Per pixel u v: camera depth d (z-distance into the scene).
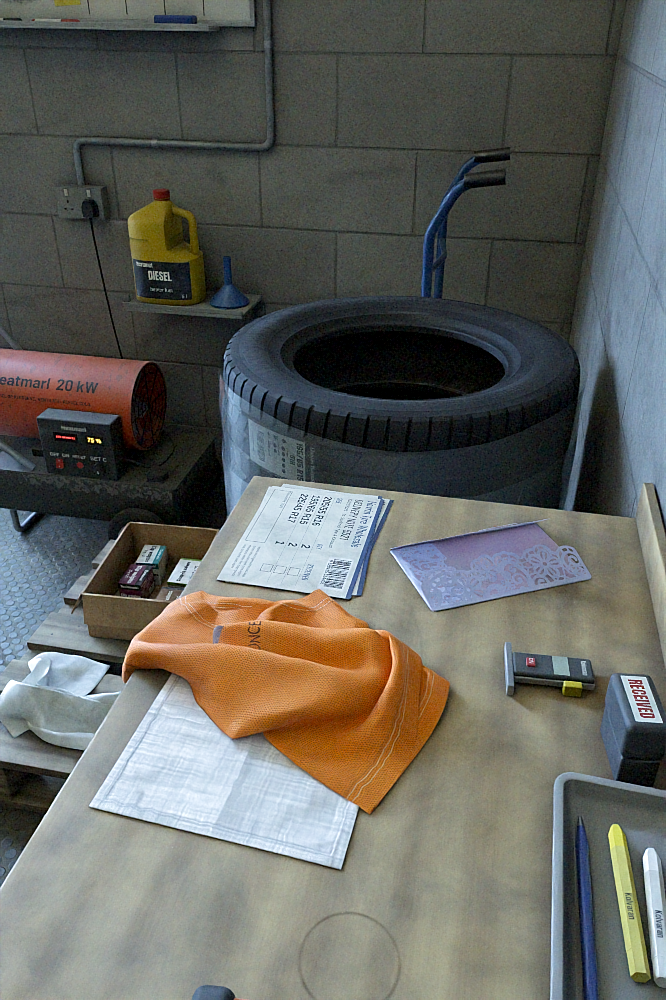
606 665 0.774
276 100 2.244
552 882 0.560
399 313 1.649
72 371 2.423
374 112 2.206
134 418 2.530
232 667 0.714
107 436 2.339
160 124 2.342
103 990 0.518
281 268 2.477
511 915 0.561
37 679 1.782
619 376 1.351
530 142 2.163
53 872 0.587
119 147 2.400
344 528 0.973
